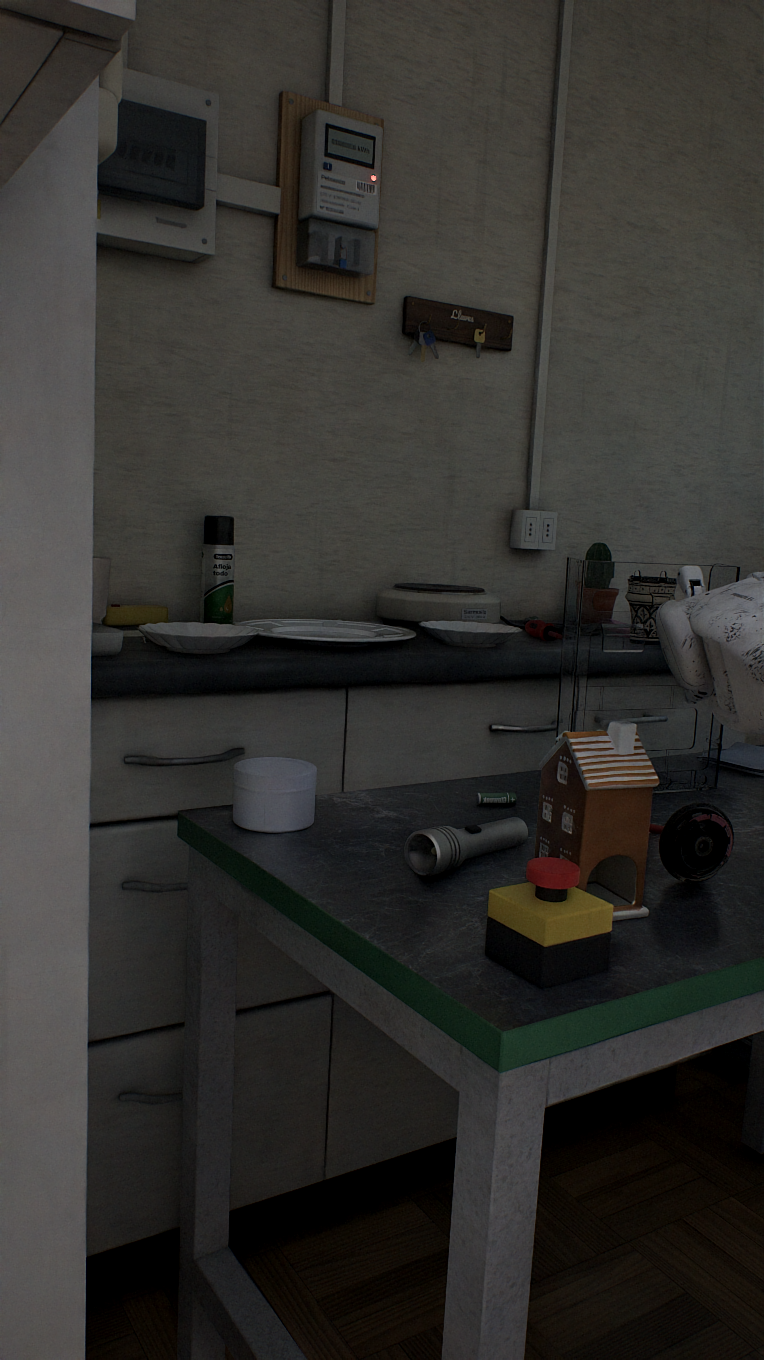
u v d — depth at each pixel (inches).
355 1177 63.70
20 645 22.32
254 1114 55.85
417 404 73.36
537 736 62.40
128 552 64.08
